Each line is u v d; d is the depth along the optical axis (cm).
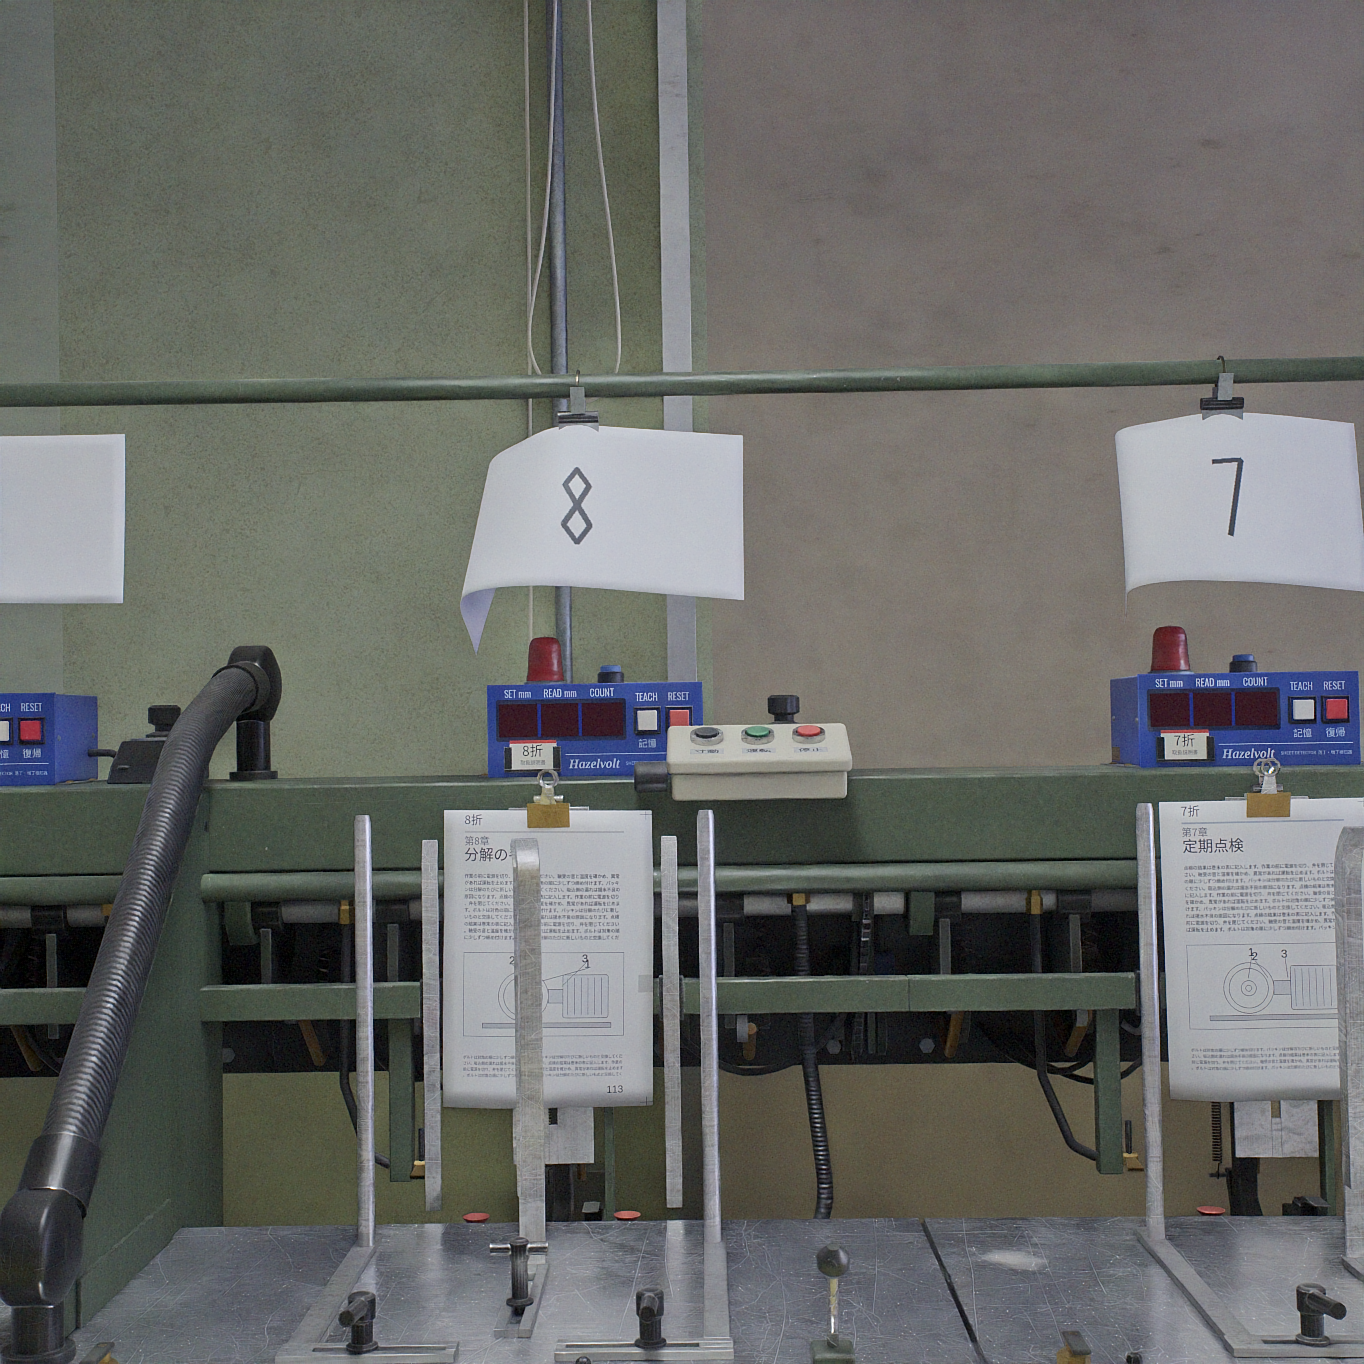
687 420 267.0
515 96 273.2
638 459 181.5
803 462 271.2
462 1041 161.9
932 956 175.9
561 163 270.2
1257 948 160.8
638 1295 122.9
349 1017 163.2
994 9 272.2
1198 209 271.0
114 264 273.8
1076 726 269.6
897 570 270.6
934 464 270.8
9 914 171.9
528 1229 142.2
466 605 181.0
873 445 271.1
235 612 272.3
